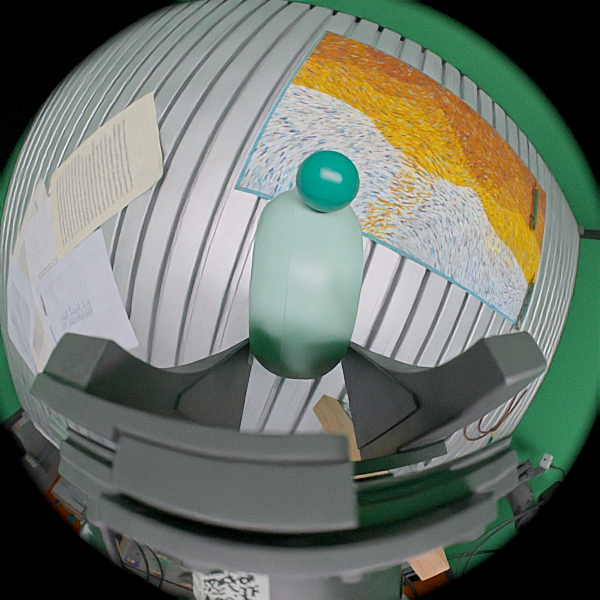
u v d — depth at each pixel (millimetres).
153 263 192
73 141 141
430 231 202
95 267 185
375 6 93
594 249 178
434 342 232
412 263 210
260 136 173
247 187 183
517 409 301
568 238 224
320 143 178
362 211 195
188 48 131
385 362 81
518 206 201
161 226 185
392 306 218
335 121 173
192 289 211
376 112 171
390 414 64
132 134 156
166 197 180
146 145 163
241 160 189
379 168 186
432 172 189
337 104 168
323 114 171
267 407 247
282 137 174
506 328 242
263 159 178
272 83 159
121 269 190
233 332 212
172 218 185
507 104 146
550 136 123
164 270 204
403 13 89
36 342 193
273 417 237
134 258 190
